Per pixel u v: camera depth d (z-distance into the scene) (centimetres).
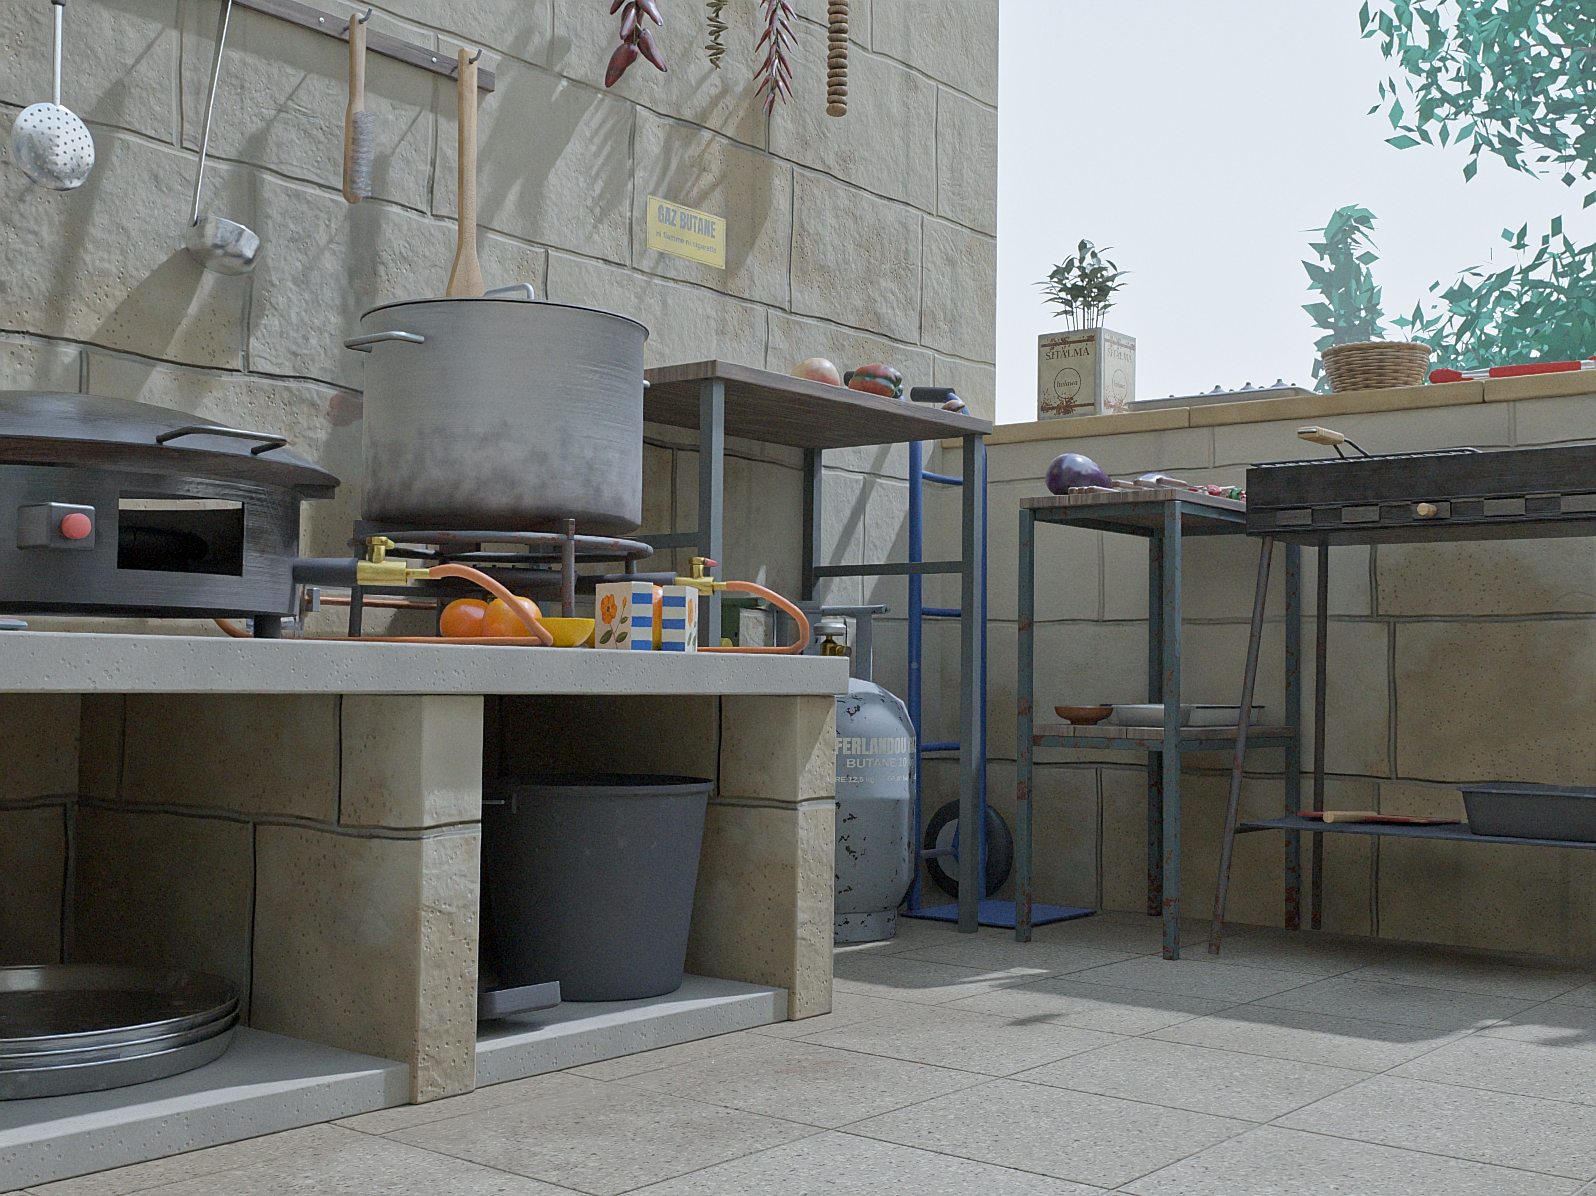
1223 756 327.0
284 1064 177.5
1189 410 334.0
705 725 235.8
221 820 200.7
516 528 231.0
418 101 263.9
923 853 339.1
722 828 233.2
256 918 195.7
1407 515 270.7
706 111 313.8
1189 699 331.8
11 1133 149.7
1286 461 280.8
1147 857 335.8
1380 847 308.0
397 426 218.9
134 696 213.0
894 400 287.8
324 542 249.5
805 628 226.4
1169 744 280.2
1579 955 286.9
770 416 292.5
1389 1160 162.3
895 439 318.2
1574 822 256.8
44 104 213.6
